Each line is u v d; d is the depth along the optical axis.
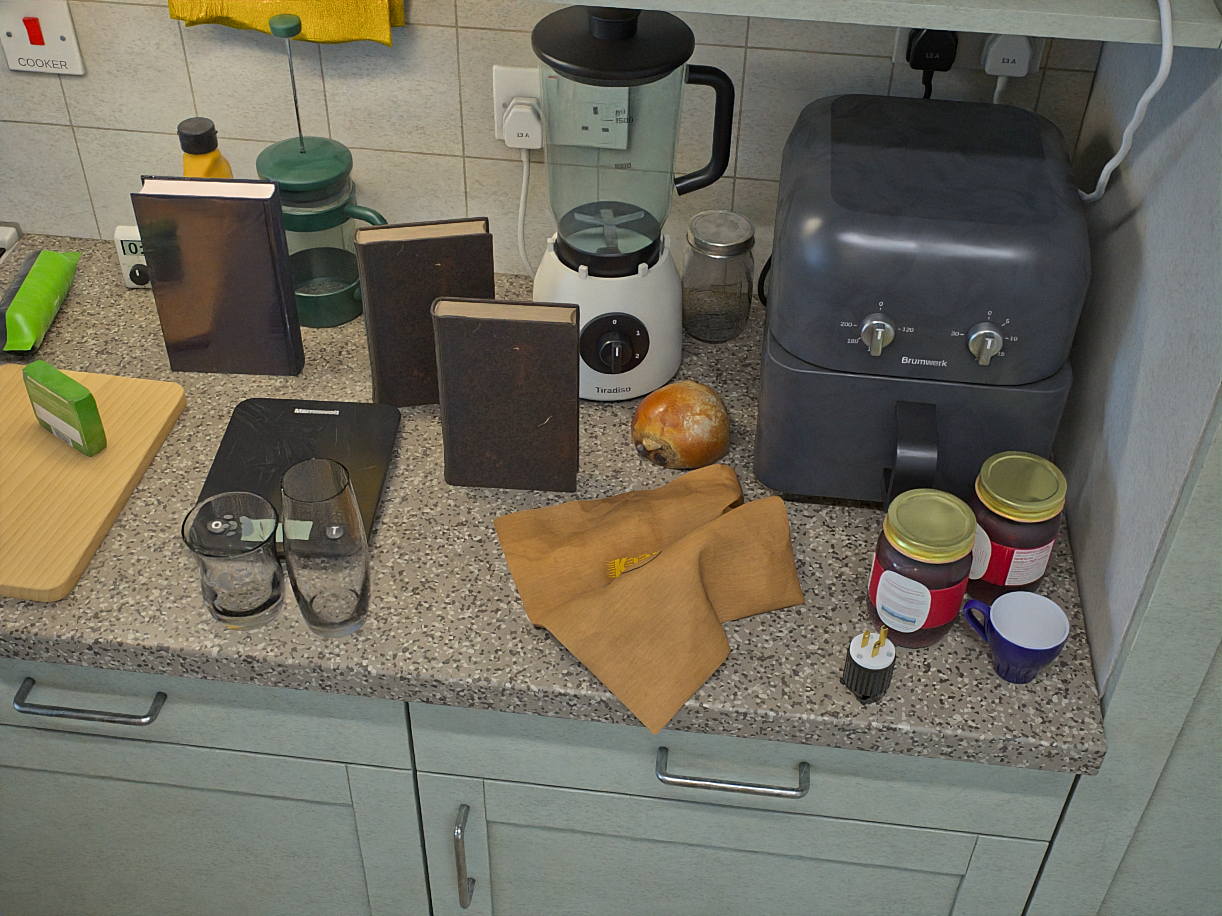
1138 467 1.134
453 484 1.361
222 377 1.484
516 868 1.438
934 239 1.155
